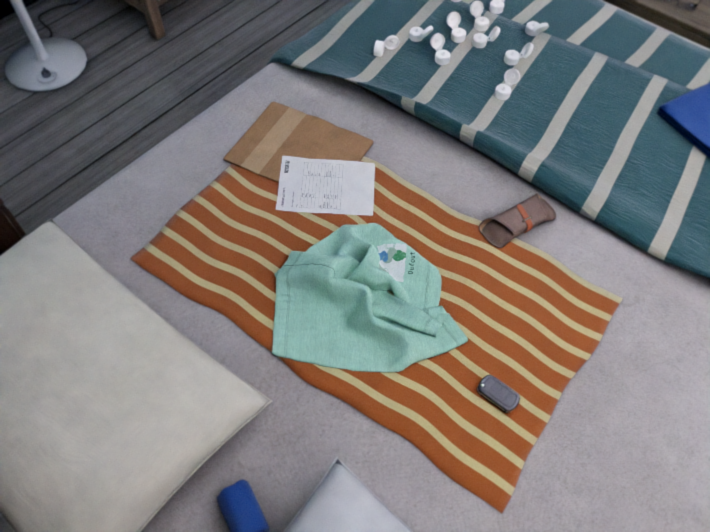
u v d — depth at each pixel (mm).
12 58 2425
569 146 1491
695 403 1156
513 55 1635
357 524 927
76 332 1061
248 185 1410
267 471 1073
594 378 1179
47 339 1049
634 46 1700
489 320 1238
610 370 1188
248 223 1353
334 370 1173
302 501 1048
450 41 1692
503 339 1216
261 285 1270
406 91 1581
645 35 1725
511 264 1310
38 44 2340
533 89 1597
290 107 1541
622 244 1347
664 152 1489
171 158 1452
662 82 1621
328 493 969
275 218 1362
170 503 1042
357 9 1749
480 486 1065
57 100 2332
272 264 1298
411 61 1645
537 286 1283
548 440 1112
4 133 2237
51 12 2610
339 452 1093
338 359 1182
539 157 1447
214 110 1539
